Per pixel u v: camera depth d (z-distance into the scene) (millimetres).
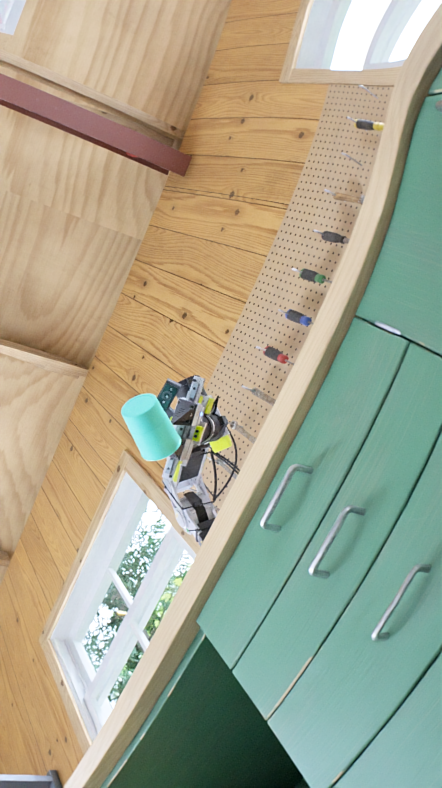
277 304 1916
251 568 895
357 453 770
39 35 2886
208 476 2032
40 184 3047
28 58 2925
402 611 629
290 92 2073
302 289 1825
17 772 2784
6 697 3102
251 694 824
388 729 579
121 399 2739
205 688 1033
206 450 1343
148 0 2714
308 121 1959
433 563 606
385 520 698
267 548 876
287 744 724
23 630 3109
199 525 1396
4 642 3289
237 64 2446
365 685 641
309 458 843
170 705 1030
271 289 1958
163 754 1088
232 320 2150
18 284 3184
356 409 785
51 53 2893
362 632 680
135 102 2852
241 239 2206
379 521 707
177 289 2529
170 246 2663
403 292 741
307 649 757
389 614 615
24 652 3039
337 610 730
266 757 1202
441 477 629
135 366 2695
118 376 2815
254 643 849
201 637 982
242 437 1925
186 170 2639
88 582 2739
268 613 848
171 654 1003
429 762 536
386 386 744
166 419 1054
